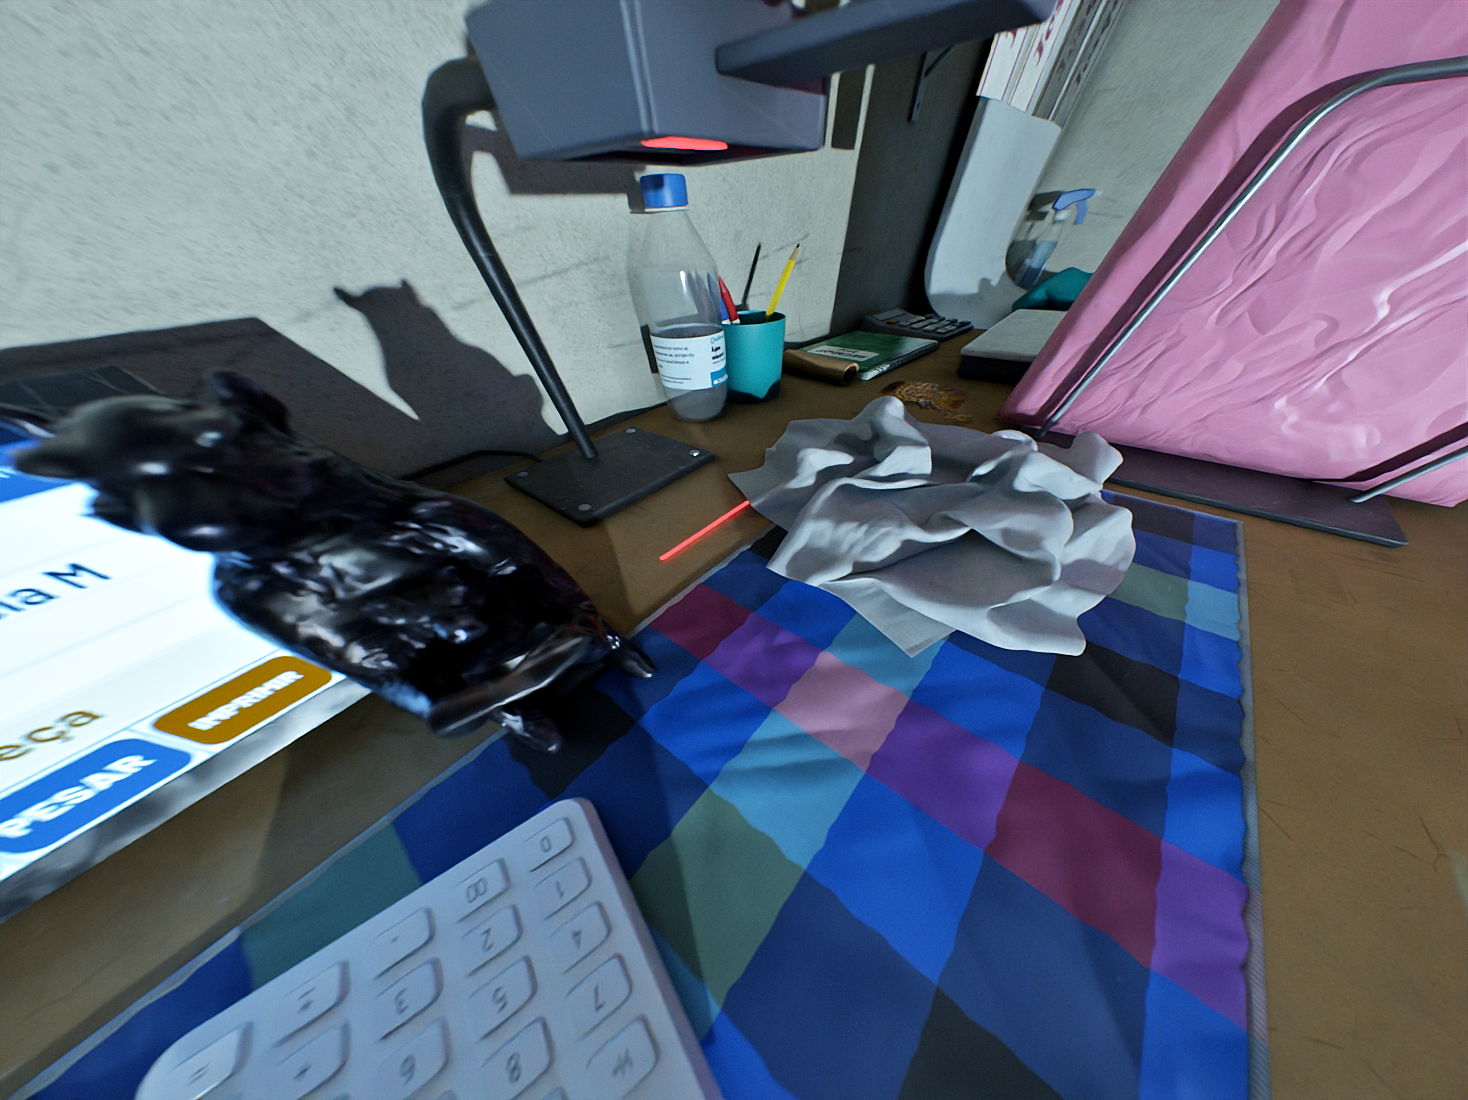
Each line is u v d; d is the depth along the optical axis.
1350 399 0.214
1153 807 0.127
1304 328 0.205
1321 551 0.214
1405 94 0.151
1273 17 0.161
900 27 0.062
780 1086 0.089
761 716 0.155
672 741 0.149
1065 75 0.256
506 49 0.079
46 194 0.143
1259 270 0.200
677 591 0.210
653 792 0.136
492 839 0.128
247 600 0.081
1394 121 0.155
